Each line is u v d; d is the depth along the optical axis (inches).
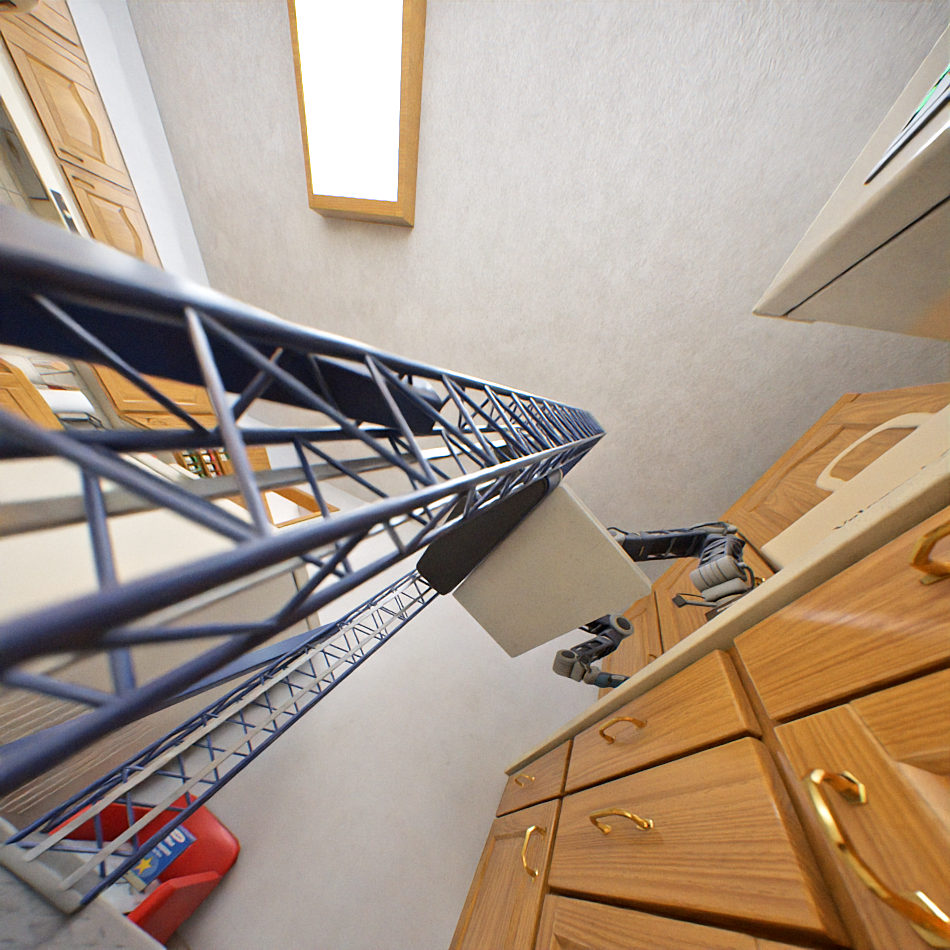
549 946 14.03
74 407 67.03
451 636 57.50
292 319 74.39
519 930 17.03
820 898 6.90
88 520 3.78
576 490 62.52
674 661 16.77
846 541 10.56
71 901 11.68
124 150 61.60
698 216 36.72
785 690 10.13
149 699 3.27
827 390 39.10
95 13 52.94
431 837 32.20
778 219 34.17
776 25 28.67
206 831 26.73
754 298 37.99
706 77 31.75
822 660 9.54
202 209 70.11
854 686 8.36
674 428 49.00
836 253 16.30
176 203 70.35
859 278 17.74
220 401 3.42
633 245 40.55
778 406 42.00
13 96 48.58
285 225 62.50
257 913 25.44
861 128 29.30
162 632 2.66
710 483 50.61
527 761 33.64
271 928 24.97
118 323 4.21
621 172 37.78
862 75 28.01
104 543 3.75
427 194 48.36
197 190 68.10
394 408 6.05
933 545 7.61
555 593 26.71
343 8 39.93
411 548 7.11
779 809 8.48
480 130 41.75
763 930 7.68
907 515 9.49
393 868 29.57
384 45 39.92
